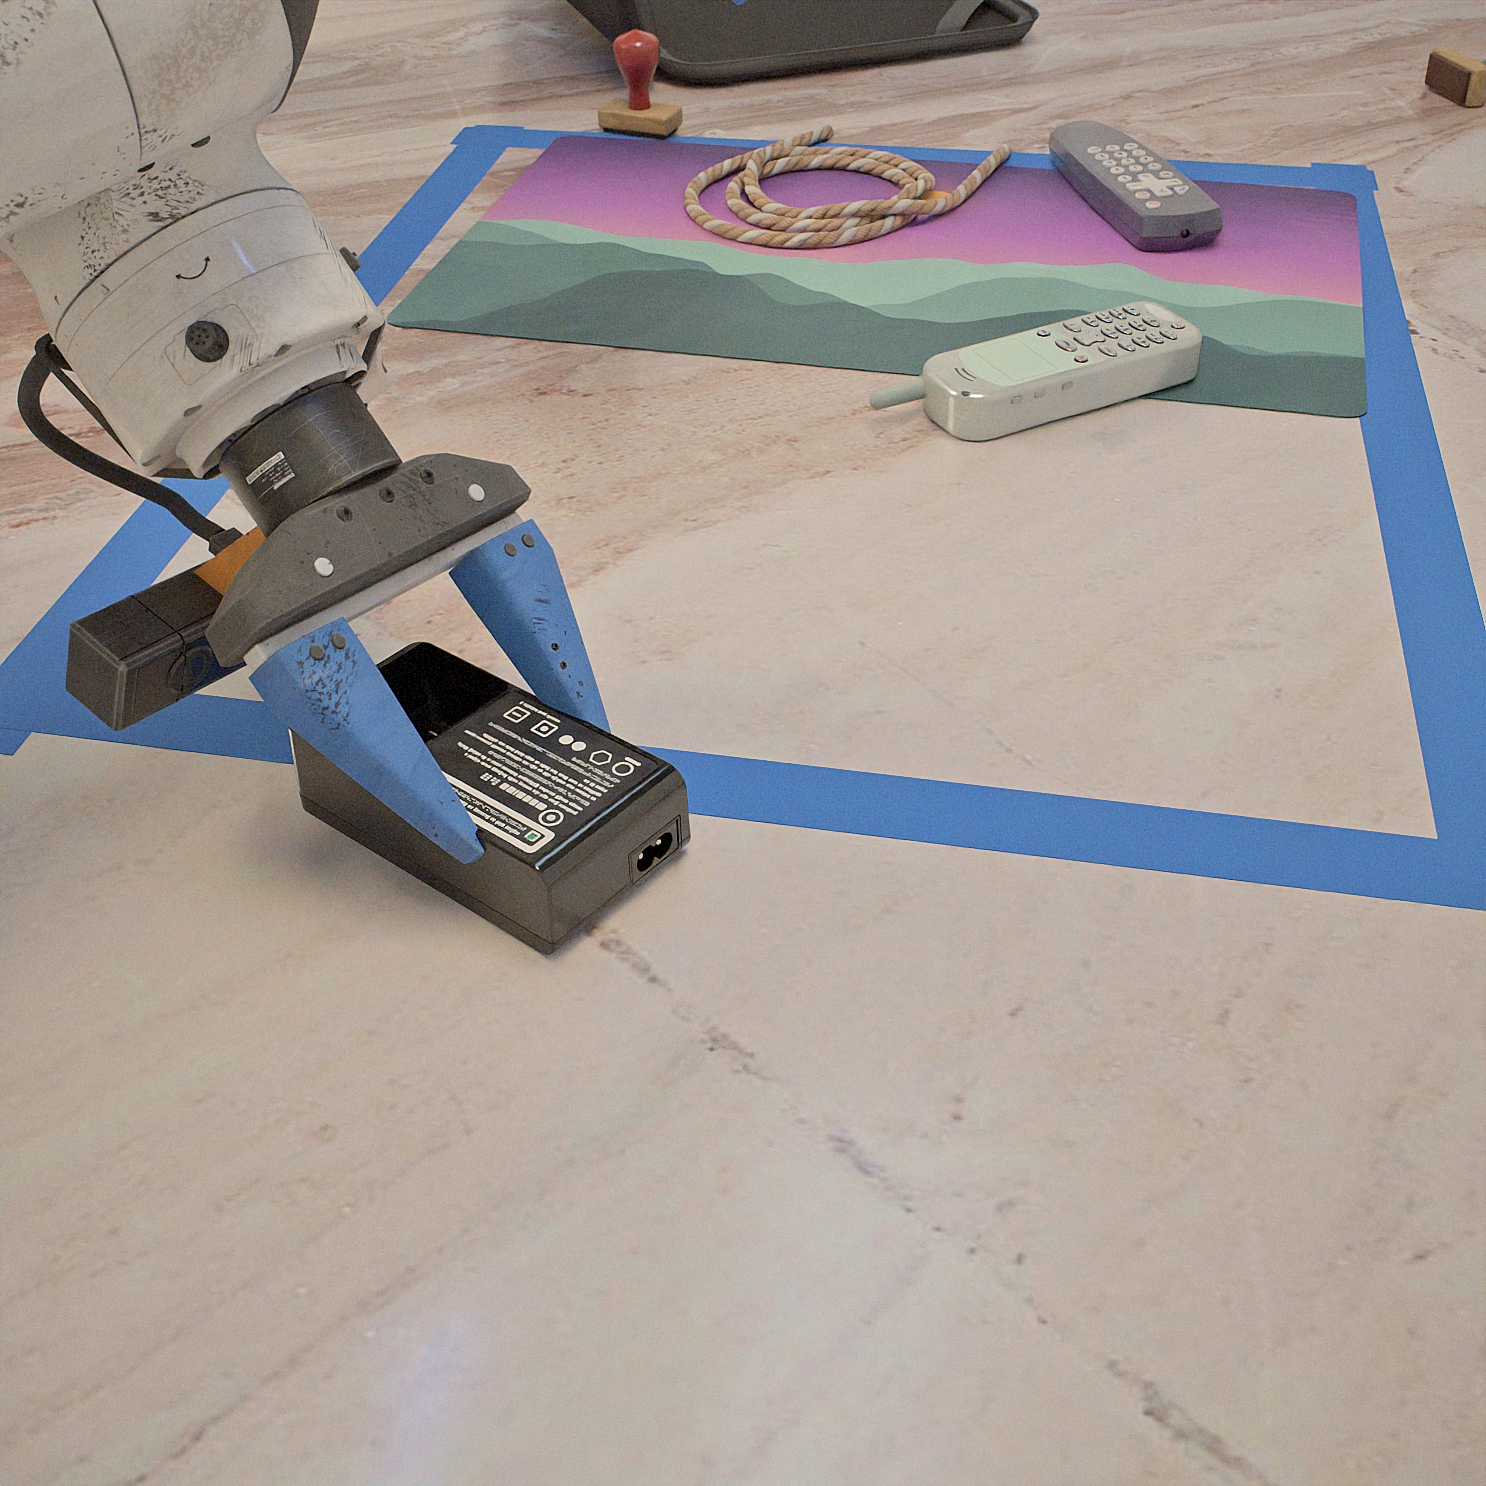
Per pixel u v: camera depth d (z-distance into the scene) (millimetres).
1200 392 829
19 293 943
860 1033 519
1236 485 764
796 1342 439
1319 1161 480
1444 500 751
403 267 960
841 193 1031
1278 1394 425
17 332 905
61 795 611
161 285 512
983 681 655
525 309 913
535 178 1058
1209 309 900
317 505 532
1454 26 1273
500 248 976
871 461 785
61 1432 422
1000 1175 478
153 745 632
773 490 766
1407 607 688
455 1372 434
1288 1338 437
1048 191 1029
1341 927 550
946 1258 458
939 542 731
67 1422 424
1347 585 701
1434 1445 414
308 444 536
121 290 514
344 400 547
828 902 563
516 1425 422
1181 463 779
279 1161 485
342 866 580
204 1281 455
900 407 824
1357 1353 433
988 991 532
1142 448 790
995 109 1145
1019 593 700
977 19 1278
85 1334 443
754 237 968
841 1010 526
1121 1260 456
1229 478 768
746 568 718
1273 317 892
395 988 536
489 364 866
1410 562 713
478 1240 464
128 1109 501
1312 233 975
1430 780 605
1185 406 821
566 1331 442
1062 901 562
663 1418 423
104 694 567
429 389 846
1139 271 938
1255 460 780
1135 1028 519
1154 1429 419
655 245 975
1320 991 529
